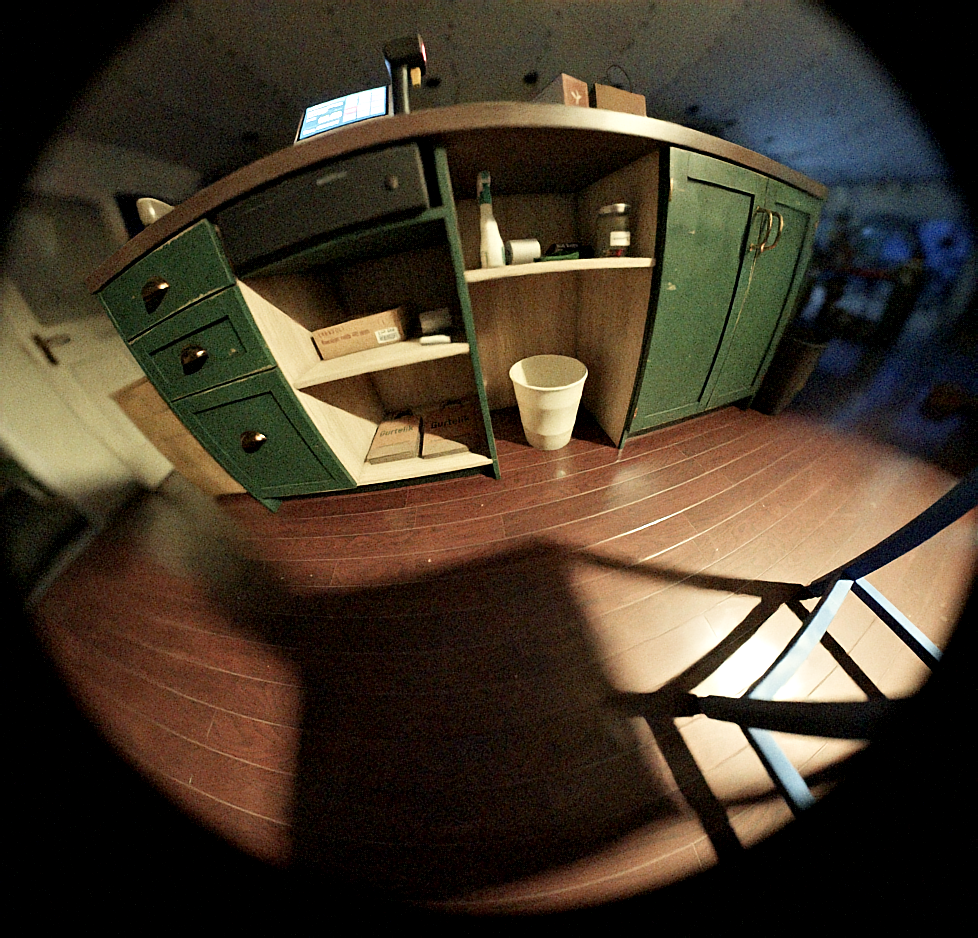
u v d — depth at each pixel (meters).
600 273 0.674
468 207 0.647
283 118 1.091
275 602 0.426
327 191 0.280
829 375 0.884
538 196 0.652
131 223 1.113
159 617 0.310
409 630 0.398
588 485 0.680
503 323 0.884
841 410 0.646
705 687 0.223
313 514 0.684
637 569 0.447
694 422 0.822
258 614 0.392
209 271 0.289
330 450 0.577
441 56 0.961
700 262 0.439
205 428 0.465
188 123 0.677
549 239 0.735
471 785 0.169
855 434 0.523
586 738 0.211
